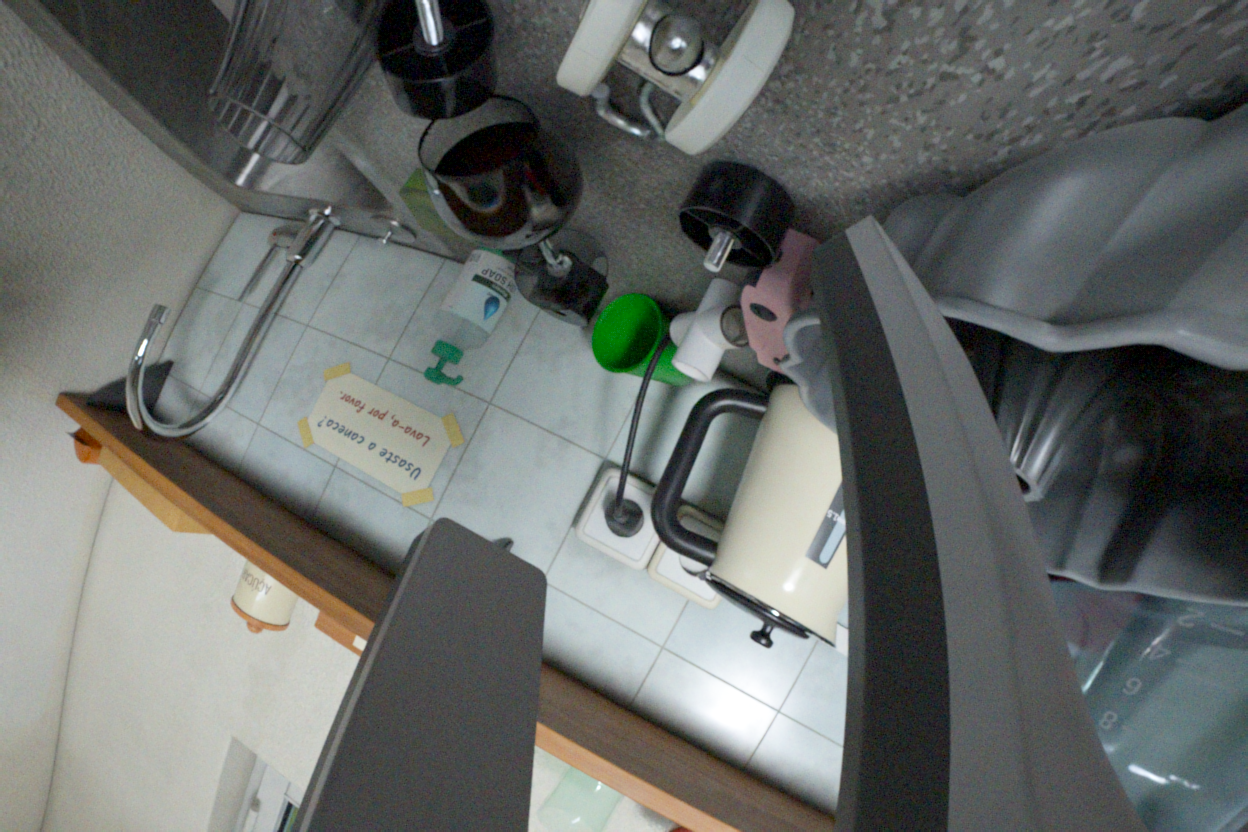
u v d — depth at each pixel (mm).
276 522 704
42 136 548
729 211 270
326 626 626
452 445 743
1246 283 122
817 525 476
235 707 837
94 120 573
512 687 91
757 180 266
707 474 682
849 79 181
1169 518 245
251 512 685
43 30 503
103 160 593
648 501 659
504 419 731
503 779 85
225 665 839
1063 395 201
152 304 782
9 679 805
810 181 252
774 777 670
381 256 764
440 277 746
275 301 724
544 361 719
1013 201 152
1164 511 247
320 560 654
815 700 659
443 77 221
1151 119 164
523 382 725
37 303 604
